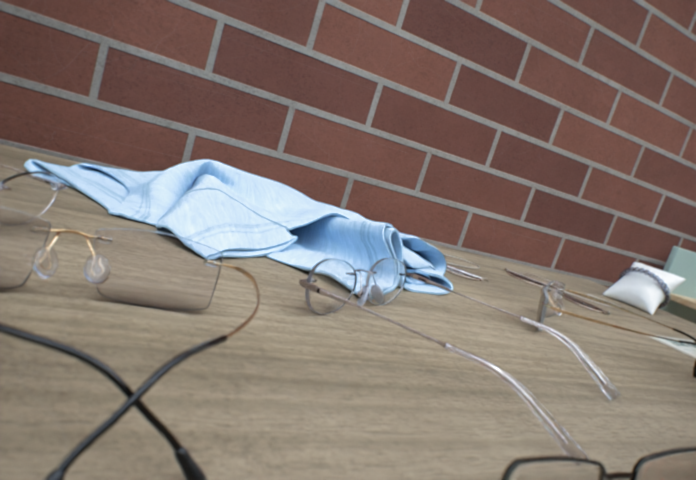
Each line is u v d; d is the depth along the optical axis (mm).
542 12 811
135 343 211
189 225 373
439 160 808
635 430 286
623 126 953
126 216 393
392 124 757
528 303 557
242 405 190
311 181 730
